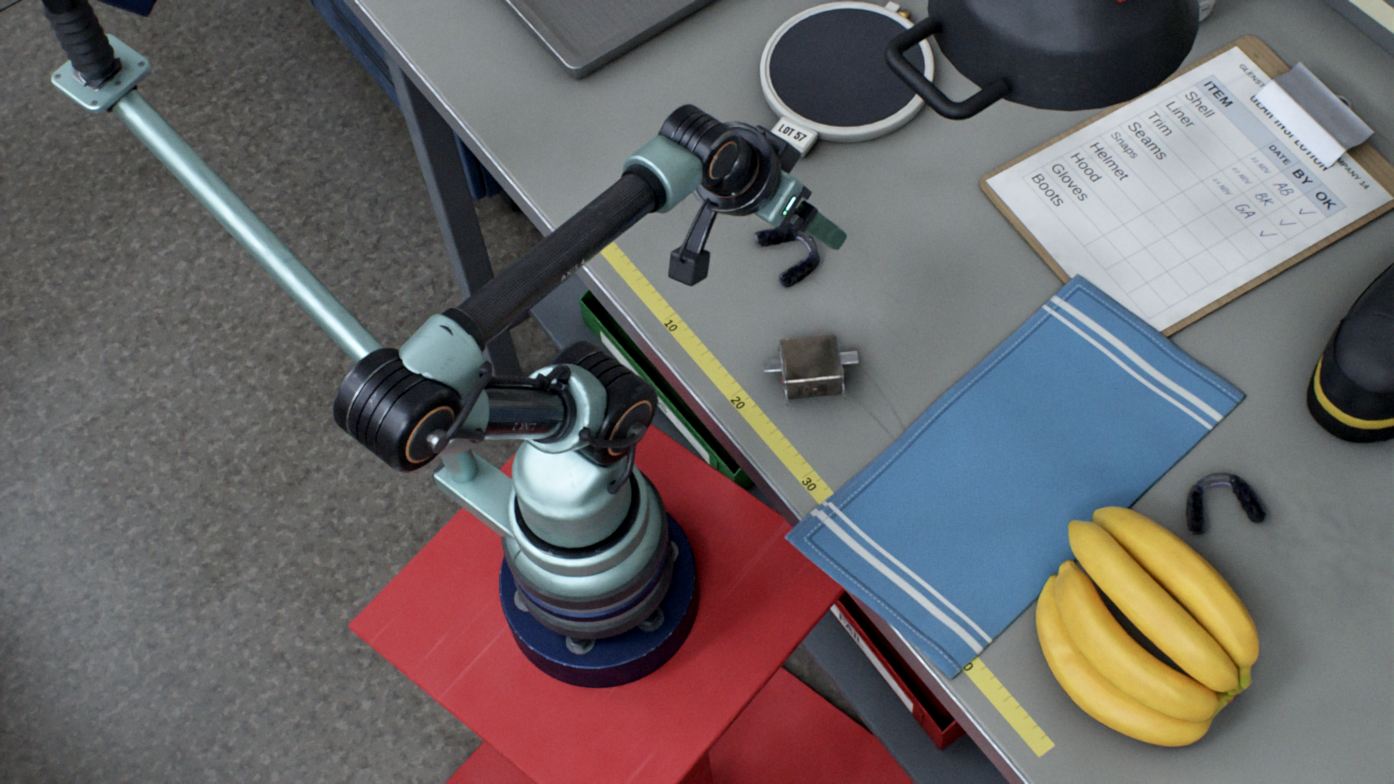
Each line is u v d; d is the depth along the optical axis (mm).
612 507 1430
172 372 2705
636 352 2405
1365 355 1436
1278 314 1561
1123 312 1565
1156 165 1646
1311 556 1443
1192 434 1505
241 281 2781
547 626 1557
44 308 2784
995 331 1574
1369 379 1434
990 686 1408
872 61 1725
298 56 3011
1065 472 1496
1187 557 1354
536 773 1565
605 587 1483
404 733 2381
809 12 1761
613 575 1481
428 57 1789
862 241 1634
